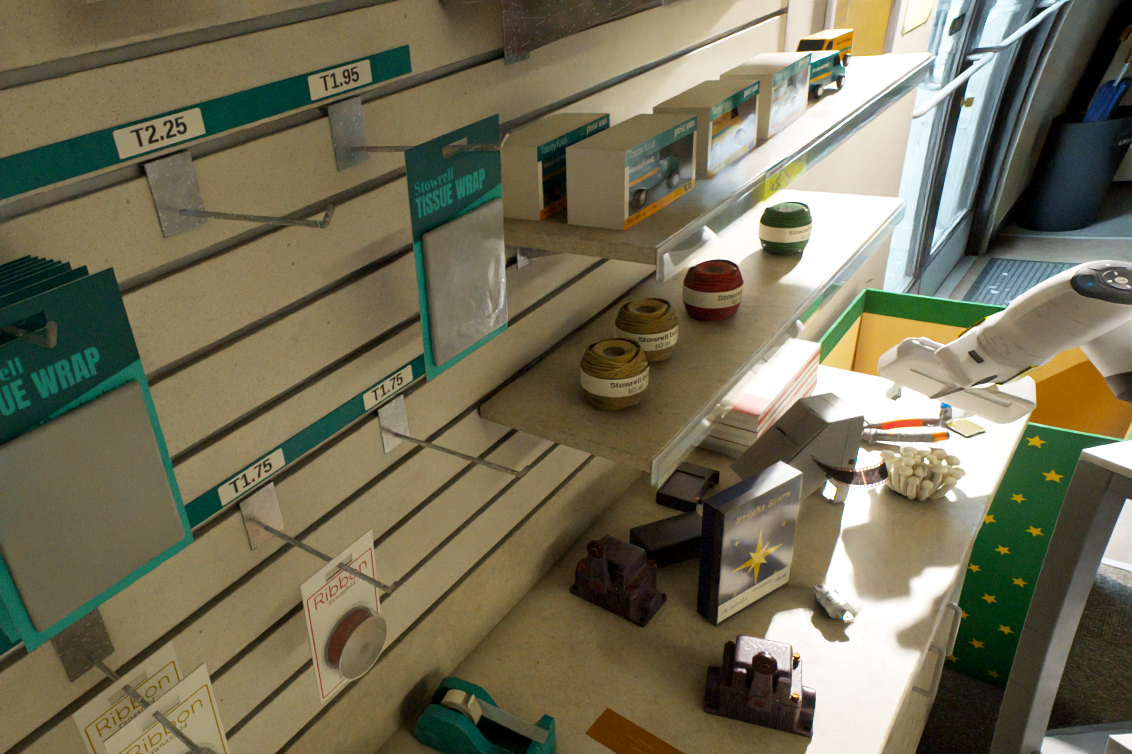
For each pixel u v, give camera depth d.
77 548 0.472
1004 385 1.183
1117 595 2.088
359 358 0.791
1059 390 2.022
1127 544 2.222
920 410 1.422
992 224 3.812
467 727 0.920
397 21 0.725
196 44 0.597
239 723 0.798
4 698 0.596
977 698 1.866
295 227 0.693
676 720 0.955
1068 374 1.997
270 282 0.687
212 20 0.591
